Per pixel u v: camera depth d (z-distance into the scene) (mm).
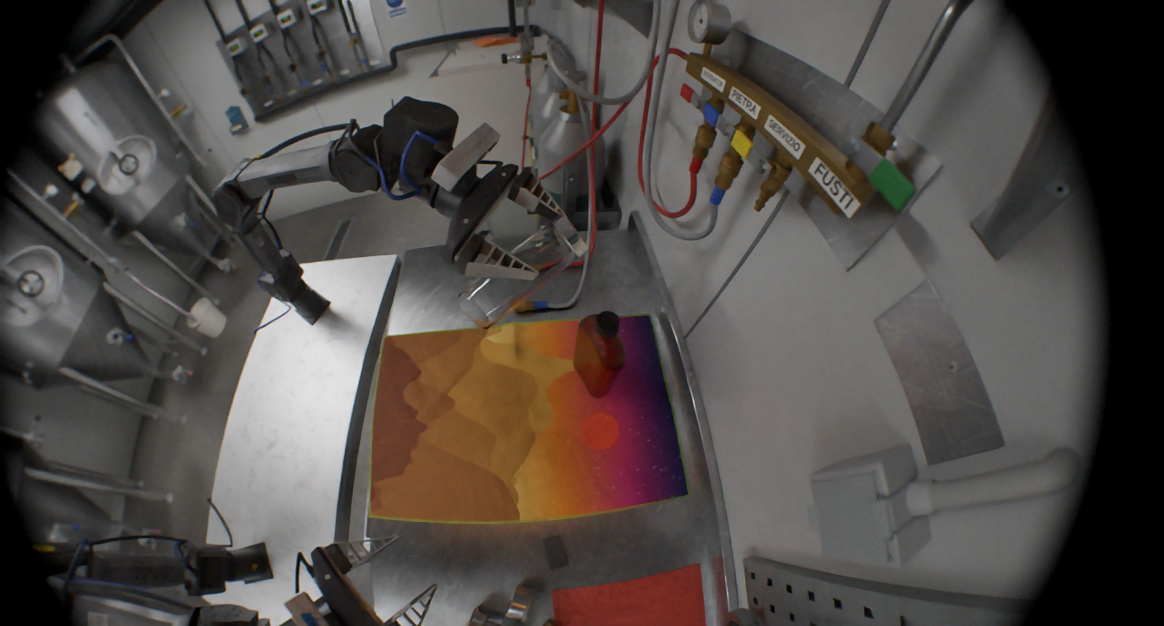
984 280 72
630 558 407
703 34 230
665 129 490
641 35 471
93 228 819
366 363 596
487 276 333
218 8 677
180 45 712
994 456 59
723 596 325
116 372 843
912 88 73
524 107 1254
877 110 118
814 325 236
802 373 254
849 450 185
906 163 110
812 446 233
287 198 2163
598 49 445
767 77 216
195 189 1351
